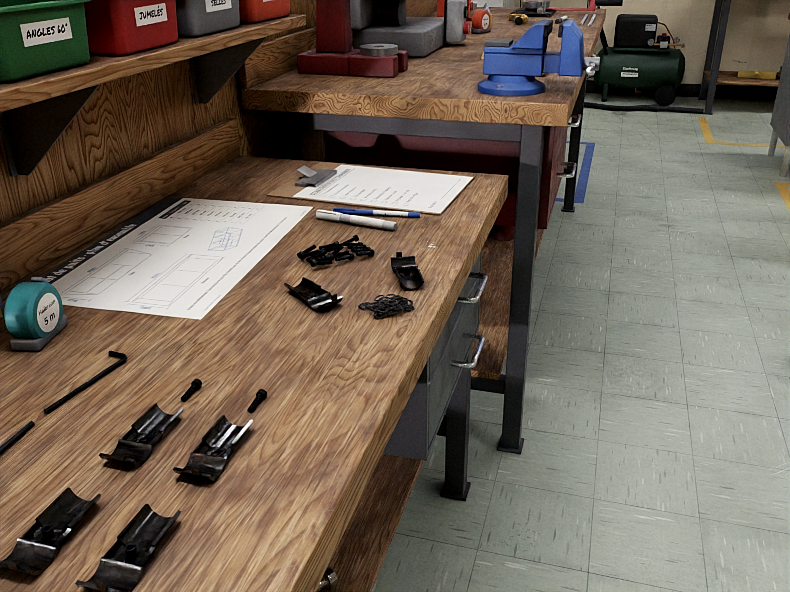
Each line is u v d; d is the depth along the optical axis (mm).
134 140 1298
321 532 598
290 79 1712
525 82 1526
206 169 1486
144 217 1266
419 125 1599
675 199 3624
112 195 1213
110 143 1237
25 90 785
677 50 5471
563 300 2647
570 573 1524
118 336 892
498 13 3030
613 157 4304
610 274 2843
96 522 610
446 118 1517
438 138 1642
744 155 4310
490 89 1526
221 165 1542
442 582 1506
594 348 2341
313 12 1976
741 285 2744
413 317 928
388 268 1065
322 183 1418
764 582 1500
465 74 1750
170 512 620
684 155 4325
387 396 771
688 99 5738
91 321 927
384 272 1052
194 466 642
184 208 1306
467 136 1580
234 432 715
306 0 1924
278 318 930
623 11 5699
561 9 2964
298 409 751
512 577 1516
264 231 1201
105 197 1196
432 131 1597
